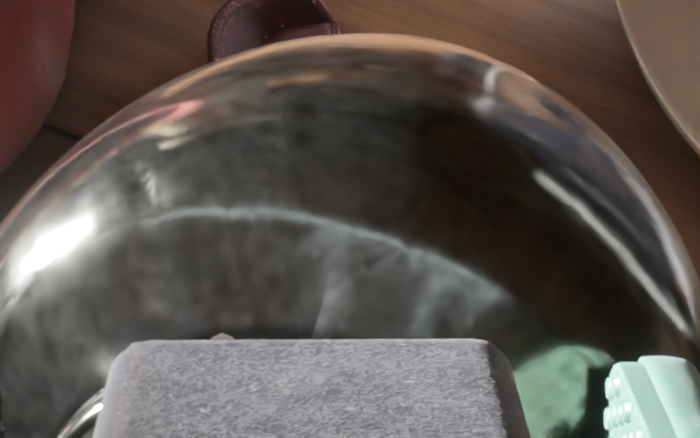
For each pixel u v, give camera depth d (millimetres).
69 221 265
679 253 286
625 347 261
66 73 521
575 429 259
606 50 522
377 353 152
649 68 462
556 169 268
